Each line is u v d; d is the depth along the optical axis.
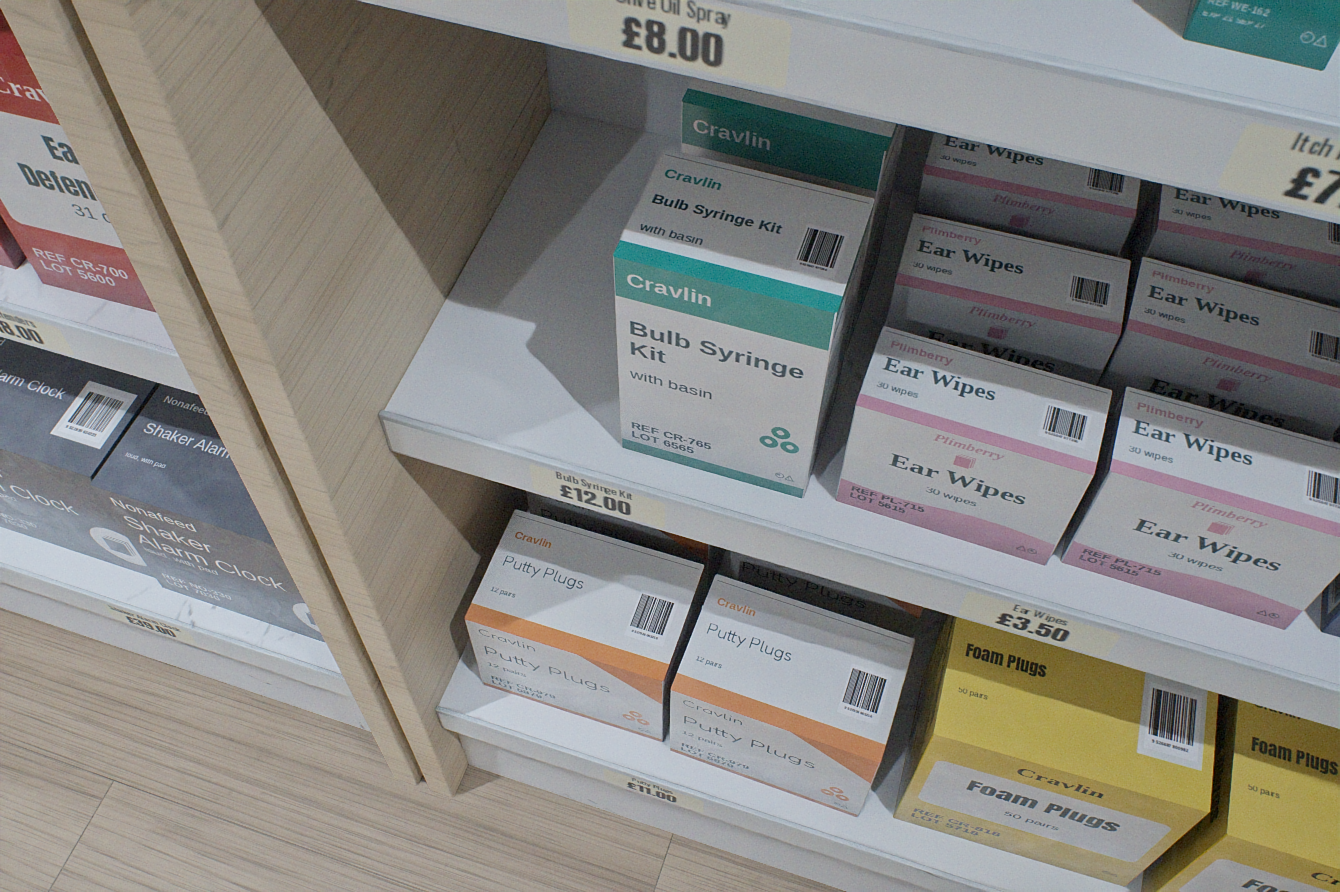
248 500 0.858
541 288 0.740
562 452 0.677
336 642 0.831
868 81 0.405
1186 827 0.759
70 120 0.464
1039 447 0.578
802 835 0.889
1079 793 0.765
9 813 1.041
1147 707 0.768
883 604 0.899
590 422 0.688
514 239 0.761
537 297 0.736
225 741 1.076
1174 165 0.393
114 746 1.073
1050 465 0.575
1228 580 0.605
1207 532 0.582
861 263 0.602
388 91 0.596
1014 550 0.639
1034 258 0.641
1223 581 0.607
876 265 0.750
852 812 0.887
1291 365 0.604
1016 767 0.762
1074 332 0.622
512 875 1.016
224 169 0.484
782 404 0.601
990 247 0.645
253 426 0.625
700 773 0.909
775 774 0.881
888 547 0.646
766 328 0.560
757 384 0.595
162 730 1.081
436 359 0.711
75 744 1.074
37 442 0.883
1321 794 0.739
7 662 1.115
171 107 0.442
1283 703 0.623
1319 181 0.381
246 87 0.483
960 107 0.401
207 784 1.055
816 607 0.860
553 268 0.748
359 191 0.595
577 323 0.725
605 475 0.664
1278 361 0.606
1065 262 0.640
